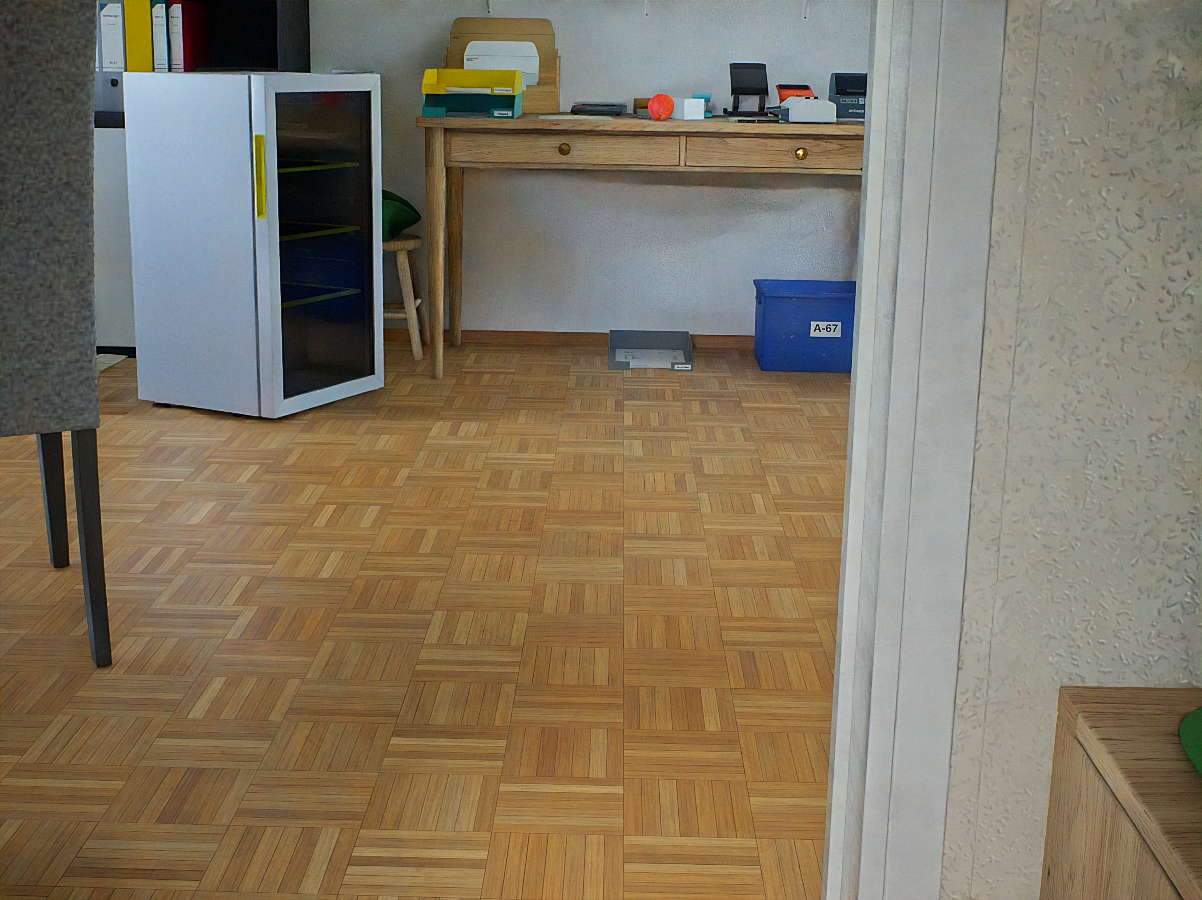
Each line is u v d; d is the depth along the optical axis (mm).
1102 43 1127
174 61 4715
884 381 1204
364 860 1890
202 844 1920
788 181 5139
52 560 2918
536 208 5174
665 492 3508
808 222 5170
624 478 3618
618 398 4457
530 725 2280
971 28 1115
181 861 1878
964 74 1122
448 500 3416
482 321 5265
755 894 1829
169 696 2357
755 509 3388
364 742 2214
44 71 2170
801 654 2569
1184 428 1192
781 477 3650
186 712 2302
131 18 4672
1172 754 1104
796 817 2017
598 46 5049
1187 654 1235
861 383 1264
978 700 1247
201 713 2299
